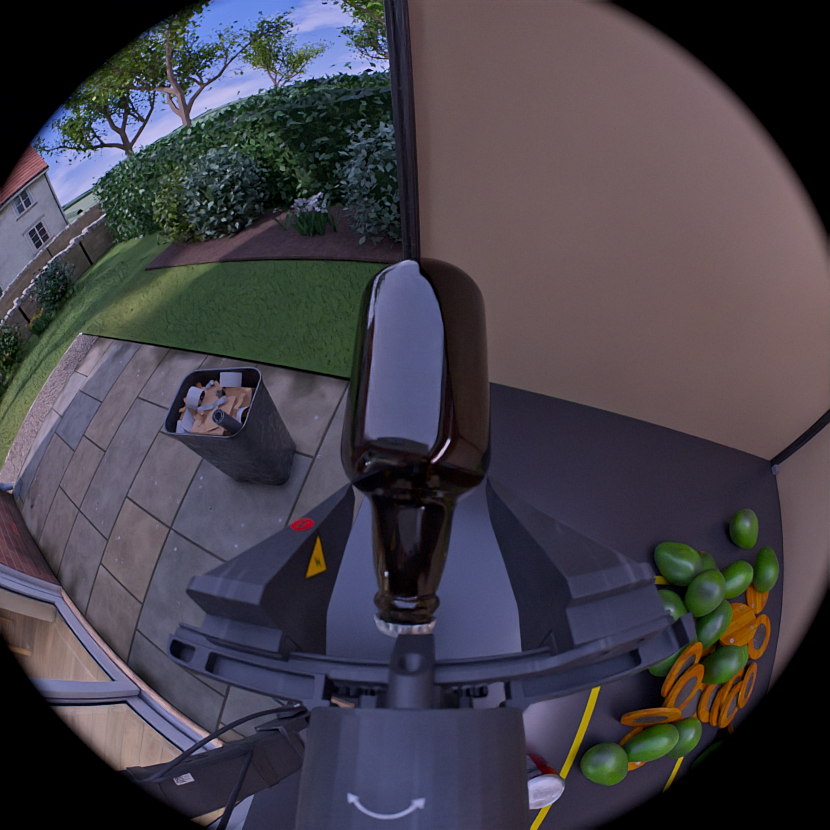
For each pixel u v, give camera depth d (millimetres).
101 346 2156
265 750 163
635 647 58
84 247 3515
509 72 187
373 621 400
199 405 1071
